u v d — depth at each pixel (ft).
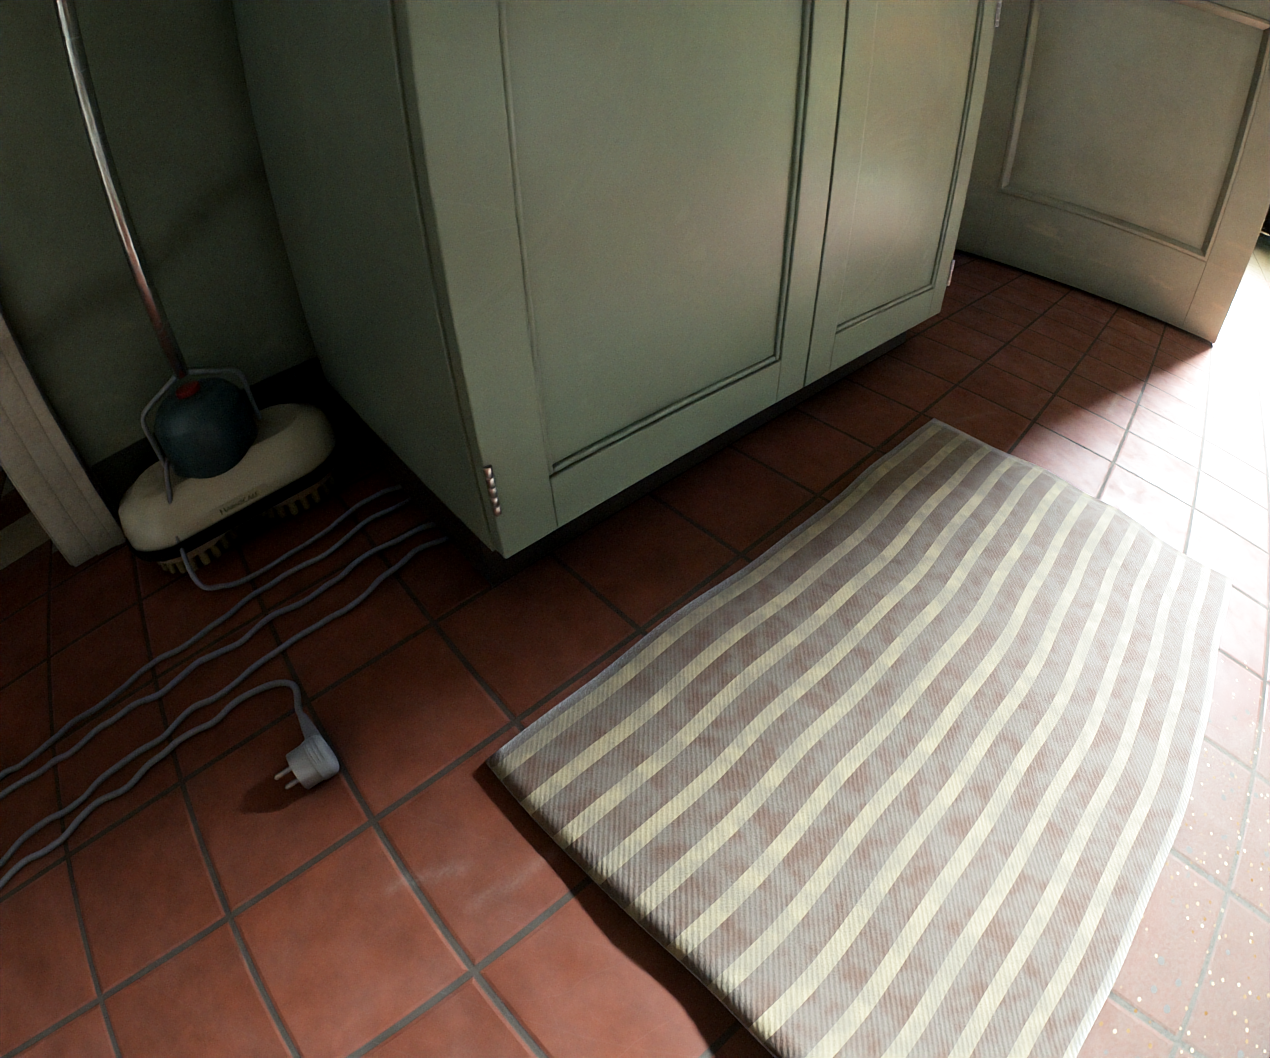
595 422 1.765
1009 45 3.820
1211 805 1.294
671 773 1.506
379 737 1.591
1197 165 3.403
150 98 1.489
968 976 1.065
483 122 1.031
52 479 1.837
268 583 2.005
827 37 1.509
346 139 1.219
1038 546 2.131
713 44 1.302
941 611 1.897
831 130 1.763
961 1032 0.969
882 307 2.702
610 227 1.428
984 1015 0.989
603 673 1.735
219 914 1.152
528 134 1.136
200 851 1.270
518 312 1.348
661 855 1.324
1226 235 3.534
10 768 1.310
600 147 1.275
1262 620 1.802
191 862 1.241
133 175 1.602
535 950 1.184
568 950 1.187
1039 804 1.377
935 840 1.332
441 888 1.282
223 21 1.509
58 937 0.986
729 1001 1.062
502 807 1.454
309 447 2.215
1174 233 3.871
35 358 1.627
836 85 1.658
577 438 1.745
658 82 1.270
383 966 1.123
